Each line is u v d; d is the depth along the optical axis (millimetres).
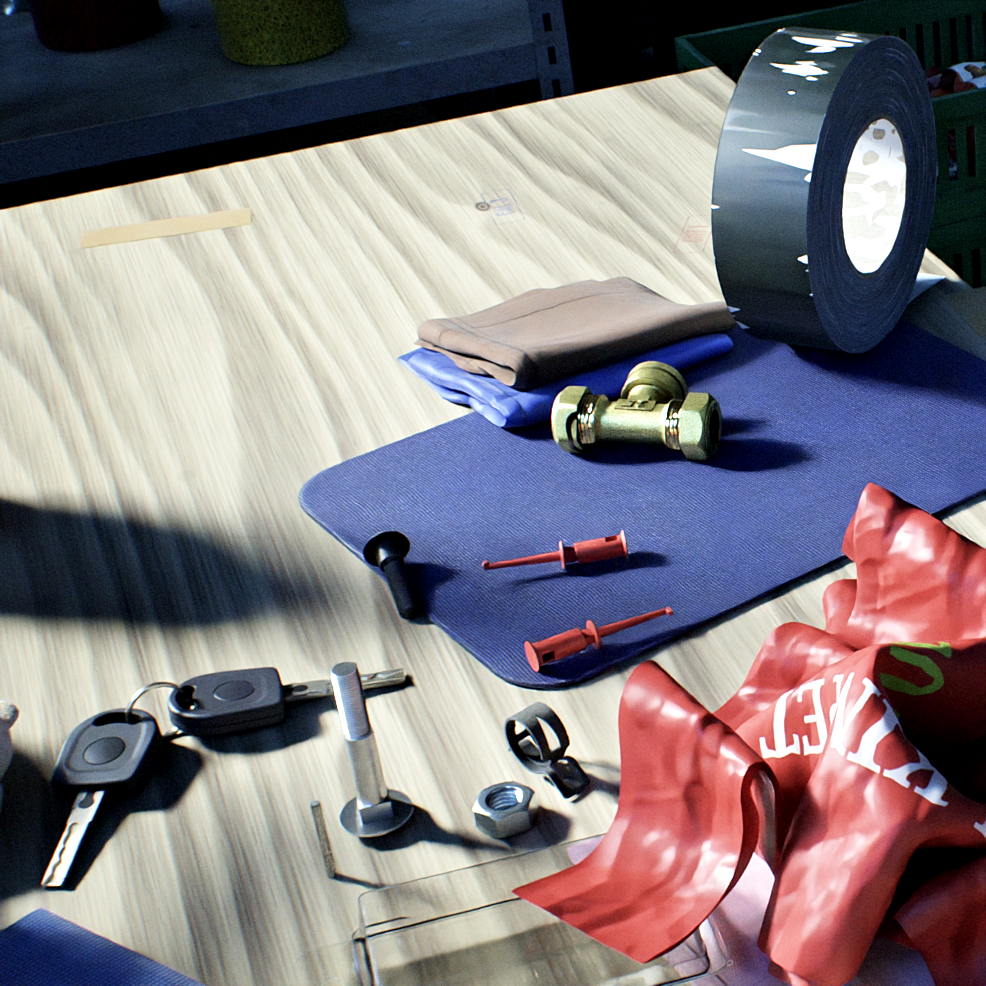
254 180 1272
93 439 1012
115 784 773
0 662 859
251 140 2685
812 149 947
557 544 906
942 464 945
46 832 767
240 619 876
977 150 2774
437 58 2412
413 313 1108
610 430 957
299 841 755
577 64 3915
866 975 677
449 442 986
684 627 849
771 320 993
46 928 709
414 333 1089
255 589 895
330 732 808
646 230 1181
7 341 1106
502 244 1175
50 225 1231
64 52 2497
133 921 724
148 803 778
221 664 850
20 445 1011
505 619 861
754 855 728
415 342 1070
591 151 1282
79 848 753
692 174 1244
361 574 900
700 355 1029
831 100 954
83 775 776
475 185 1248
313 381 1050
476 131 1320
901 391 1003
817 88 957
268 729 812
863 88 982
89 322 1120
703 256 1148
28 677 849
